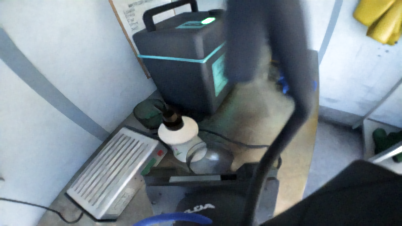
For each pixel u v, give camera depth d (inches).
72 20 9.21
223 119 16.97
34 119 9.59
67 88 11.42
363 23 18.47
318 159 38.10
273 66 22.79
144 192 12.43
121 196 10.48
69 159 13.34
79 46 10.84
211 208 3.66
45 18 7.41
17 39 6.51
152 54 12.25
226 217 3.32
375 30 17.39
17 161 8.69
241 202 4.11
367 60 25.85
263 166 3.05
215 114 17.55
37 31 7.43
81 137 14.11
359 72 29.13
